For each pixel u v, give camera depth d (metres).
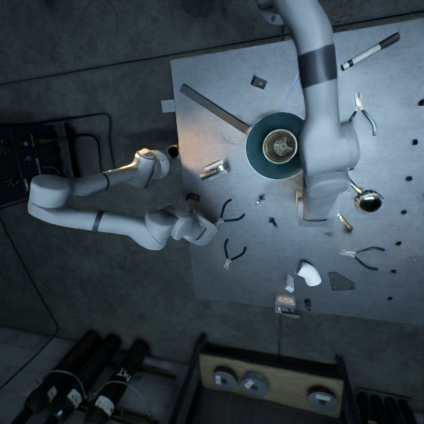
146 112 1.768
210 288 1.022
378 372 1.885
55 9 1.724
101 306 2.514
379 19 1.277
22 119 2.083
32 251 2.548
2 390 2.316
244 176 0.843
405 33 0.623
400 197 0.735
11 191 1.498
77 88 1.859
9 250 2.644
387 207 0.752
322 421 1.881
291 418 1.916
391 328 1.753
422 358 1.757
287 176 0.705
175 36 1.566
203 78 0.785
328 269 0.861
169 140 1.784
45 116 2.011
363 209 0.746
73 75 1.836
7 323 3.079
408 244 0.767
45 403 2.034
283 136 0.759
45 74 1.897
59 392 2.256
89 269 2.401
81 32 1.722
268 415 1.948
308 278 0.841
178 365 2.422
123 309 2.439
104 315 2.542
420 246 0.760
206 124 0.826
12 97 2.043
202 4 1.472
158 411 2.039
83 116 1.795
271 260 0.910
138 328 2.463
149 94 1.723
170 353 2.445
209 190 0.894
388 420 1.769
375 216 0.769
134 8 1.582
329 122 0.324
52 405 1.950
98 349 2.405
